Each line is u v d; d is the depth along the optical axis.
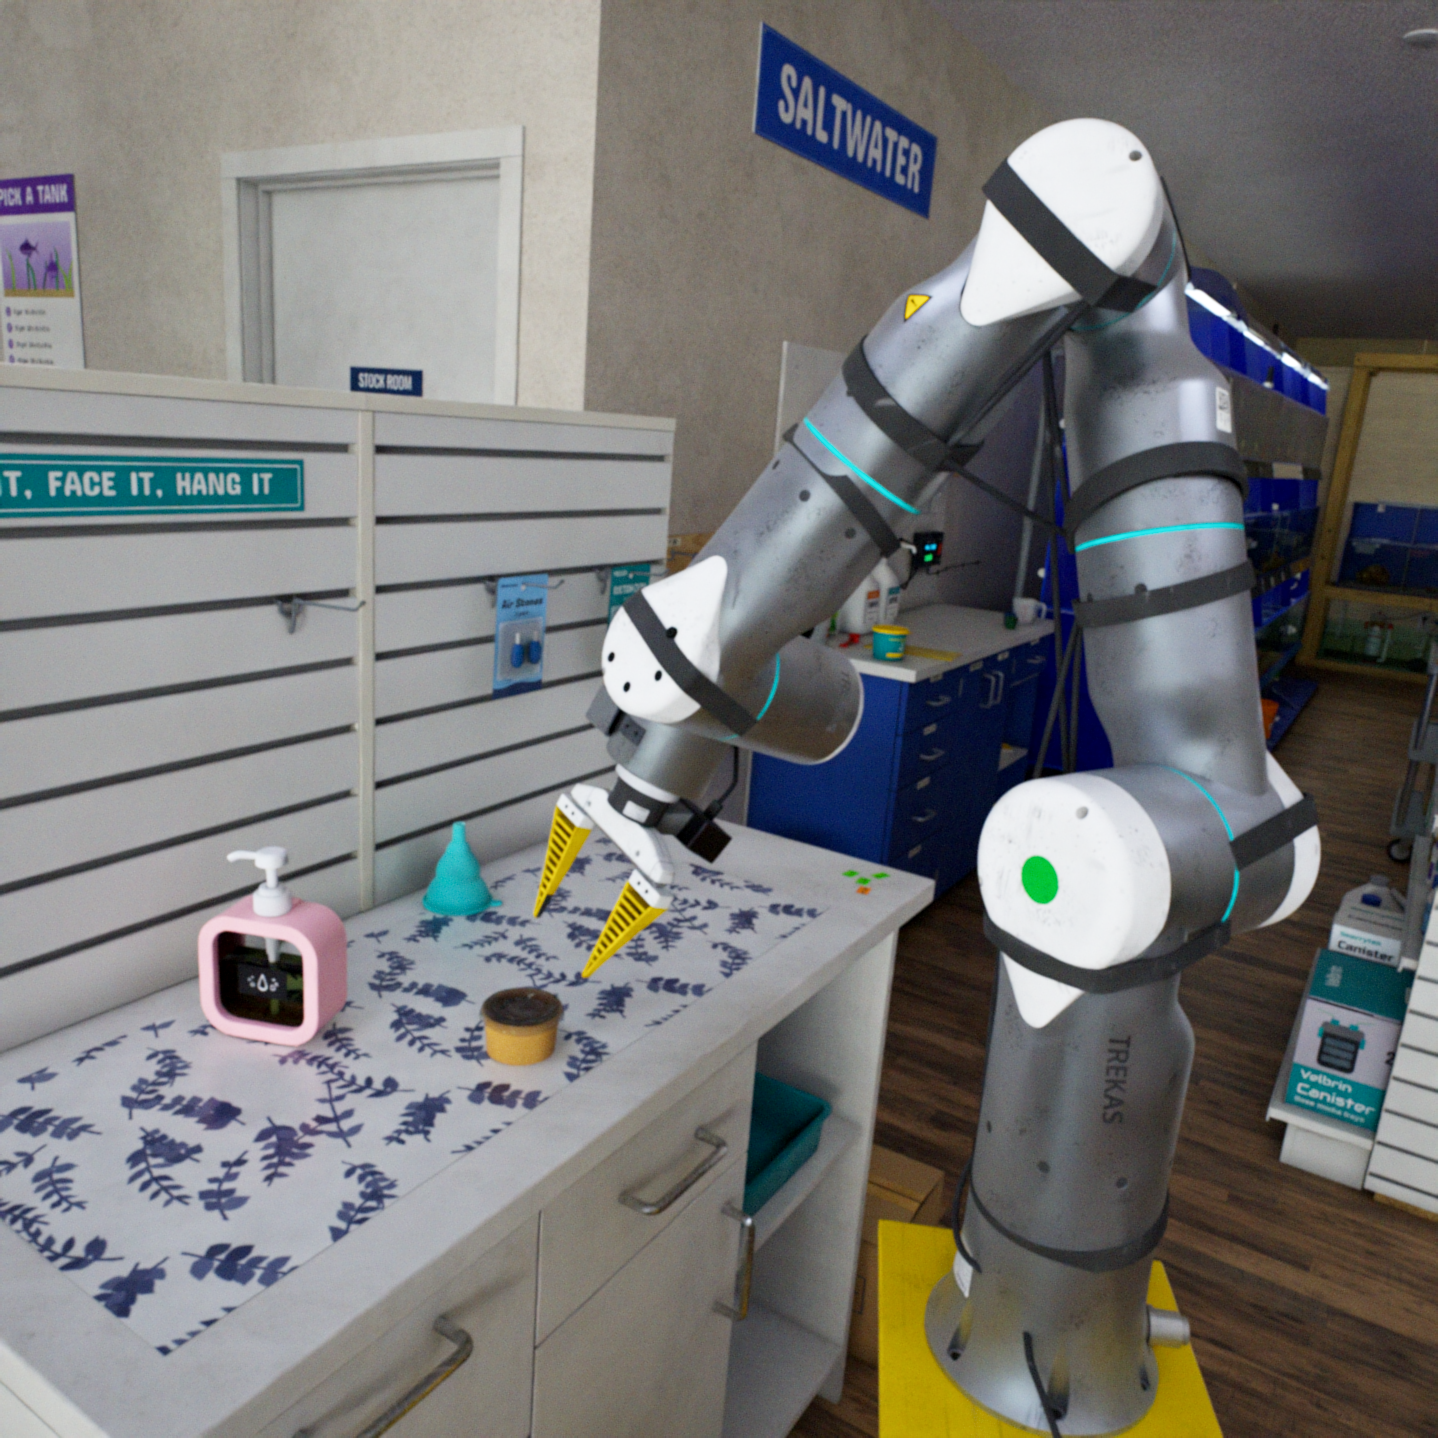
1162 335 0.732
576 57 2.305
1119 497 0.719
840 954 1.338
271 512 1.137
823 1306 1.790
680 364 2.710
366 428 1.213
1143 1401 0.757
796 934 1.374
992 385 0.724
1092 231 0.657
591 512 1.579
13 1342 0.711
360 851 1.324
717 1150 1.135
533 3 2.338
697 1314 1.257
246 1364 0.708
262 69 2.791
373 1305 0.763
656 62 2.428
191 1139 0.914
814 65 2.936
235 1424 0.679
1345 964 2.636
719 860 1.591
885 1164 2.041
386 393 2.857
